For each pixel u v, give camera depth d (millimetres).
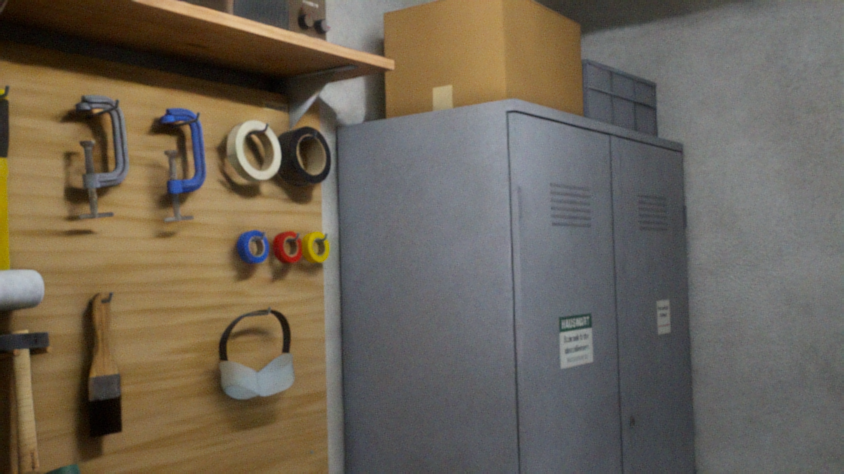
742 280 2383
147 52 1577
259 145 1748
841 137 2248
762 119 2359
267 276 1748
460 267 1783
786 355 2316
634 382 2109
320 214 1879
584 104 2139
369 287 1922
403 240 1869
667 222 2327
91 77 1454
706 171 2445
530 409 1710
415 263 1850
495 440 1729
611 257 2039
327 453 1862
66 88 1417
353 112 2046
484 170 1753
